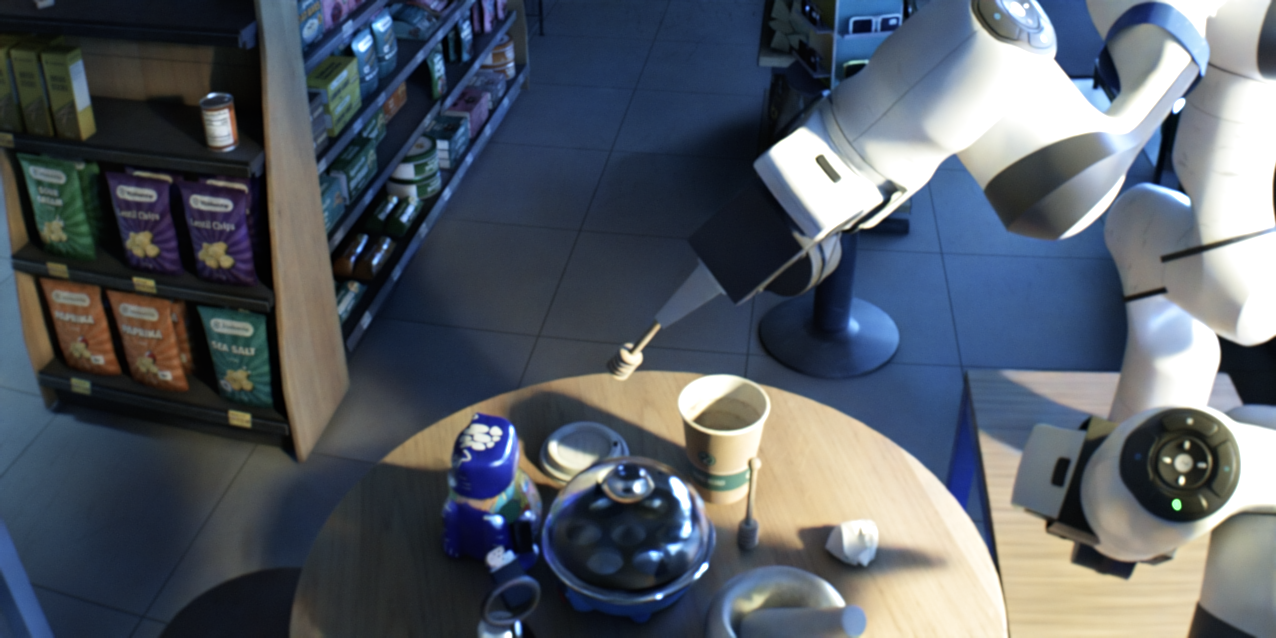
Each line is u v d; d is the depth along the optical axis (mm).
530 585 742
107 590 2048
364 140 3063
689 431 1001
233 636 1179
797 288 732
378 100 3107
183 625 1190
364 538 972
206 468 2449
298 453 2468
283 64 2359
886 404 2716
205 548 2198
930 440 2573
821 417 1148
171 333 2470
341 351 2710
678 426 1139
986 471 1266
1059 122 691
